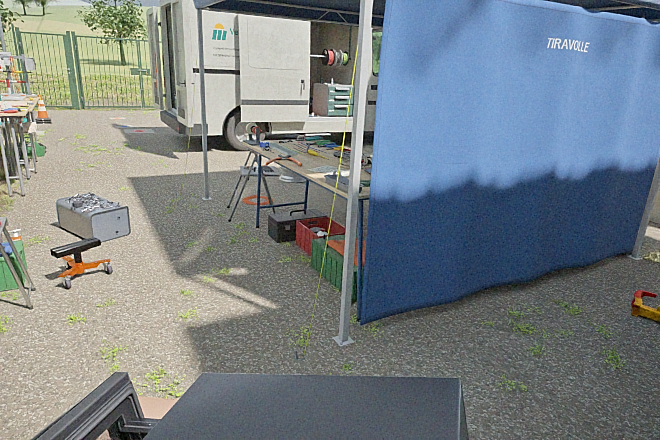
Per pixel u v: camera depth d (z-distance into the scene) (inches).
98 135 331.75
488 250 113.67
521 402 81.95
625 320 112.12
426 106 91.21
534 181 112.85
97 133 339.99
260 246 145.74
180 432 29.45
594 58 112.21
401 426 26.29
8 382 80.23
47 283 115.33
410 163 93.34
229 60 276.44
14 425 71.09
